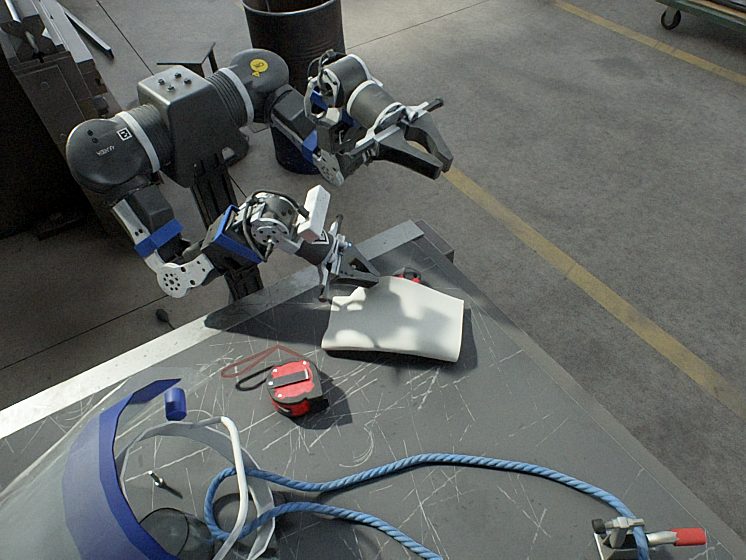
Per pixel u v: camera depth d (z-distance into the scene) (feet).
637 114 9.627
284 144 8.785
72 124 6.883
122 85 11.444
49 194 8.320
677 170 8.546
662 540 2.047
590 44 11.424
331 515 2.290
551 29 11.987
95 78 6.987
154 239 2.888
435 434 2.550
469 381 2.728
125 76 11.701
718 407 5.883
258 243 2.794
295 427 2.617
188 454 2.559
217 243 2.687
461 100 10.298
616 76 10.516
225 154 9.577
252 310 3.120
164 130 2.900
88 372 2.902
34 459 2.592
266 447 2.558
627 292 6.995
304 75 7.786
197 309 7.232
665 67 10.617
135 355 2.958
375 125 2.347
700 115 9.484
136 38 12.925
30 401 2.805
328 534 2.284
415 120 2.376
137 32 13.143
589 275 7.220
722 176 8.384
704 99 9.801
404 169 8.991
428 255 3.361
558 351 6.463
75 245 8.214
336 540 2.267
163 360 2.924
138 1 14.413
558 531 2.241
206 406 2.722
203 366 2.883
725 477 5.394
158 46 12.581
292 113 3.134
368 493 2.387
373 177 8.898
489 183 8.618
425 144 2.399
